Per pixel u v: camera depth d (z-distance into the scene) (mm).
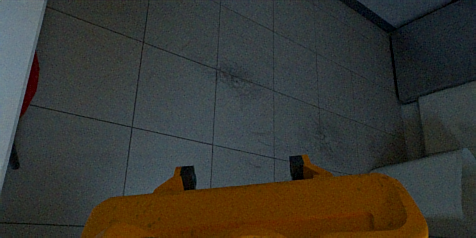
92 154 1058
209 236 190
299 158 266
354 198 202
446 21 2194
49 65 1040
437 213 1532
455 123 2059
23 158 941
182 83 1327
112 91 1145
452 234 1594
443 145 2087
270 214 198
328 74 1958
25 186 929
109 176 1074
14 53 321
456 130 2047
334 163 1801
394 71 2496
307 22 1949
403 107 2414
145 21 1287
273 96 1629
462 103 2052
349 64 2127
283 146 1593
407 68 2340
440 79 2147
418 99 2273
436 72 2176
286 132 1628
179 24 1383
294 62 1790
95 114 1092
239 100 1489
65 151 1012
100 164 1066
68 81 1063
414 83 2277
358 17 2345
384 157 2129
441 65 2160
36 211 931
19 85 317
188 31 1403
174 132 1255
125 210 215
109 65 1159
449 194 1520
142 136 1174
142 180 1138
